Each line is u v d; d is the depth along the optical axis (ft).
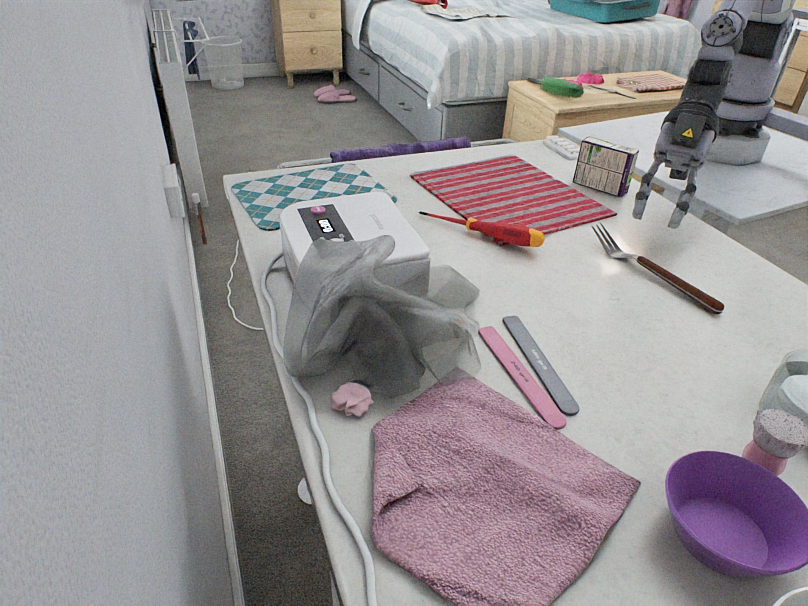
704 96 2.438
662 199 2.963
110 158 1.946
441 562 1.310
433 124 9.203
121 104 2.629
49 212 1.044
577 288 2.268
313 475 1.511
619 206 2.879
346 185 2.957
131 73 3.561
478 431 1.613
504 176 3.102
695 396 1.797
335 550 1.343
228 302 6.262
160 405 1.980
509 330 2.025
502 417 1.672
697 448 1.627
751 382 1.857
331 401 1.730
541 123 7.862
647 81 8.596
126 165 2.362
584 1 8.971
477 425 1.641
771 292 2.289
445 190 2.934
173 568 1.602
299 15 12.014
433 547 1.336
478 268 2.364
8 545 0.618
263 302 2.126
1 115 0.879
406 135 10.710
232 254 7.104
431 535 1.360
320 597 3.721
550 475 1.501
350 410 1.666
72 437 0.918
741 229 8.081
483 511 1.425
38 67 1.177
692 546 1.303
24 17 1.141
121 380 1.397
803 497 1.504
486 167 3.195
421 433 1.609
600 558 1.347
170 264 3.685
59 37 1.463
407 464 1.530
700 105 2.386
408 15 9.188
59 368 0.921
